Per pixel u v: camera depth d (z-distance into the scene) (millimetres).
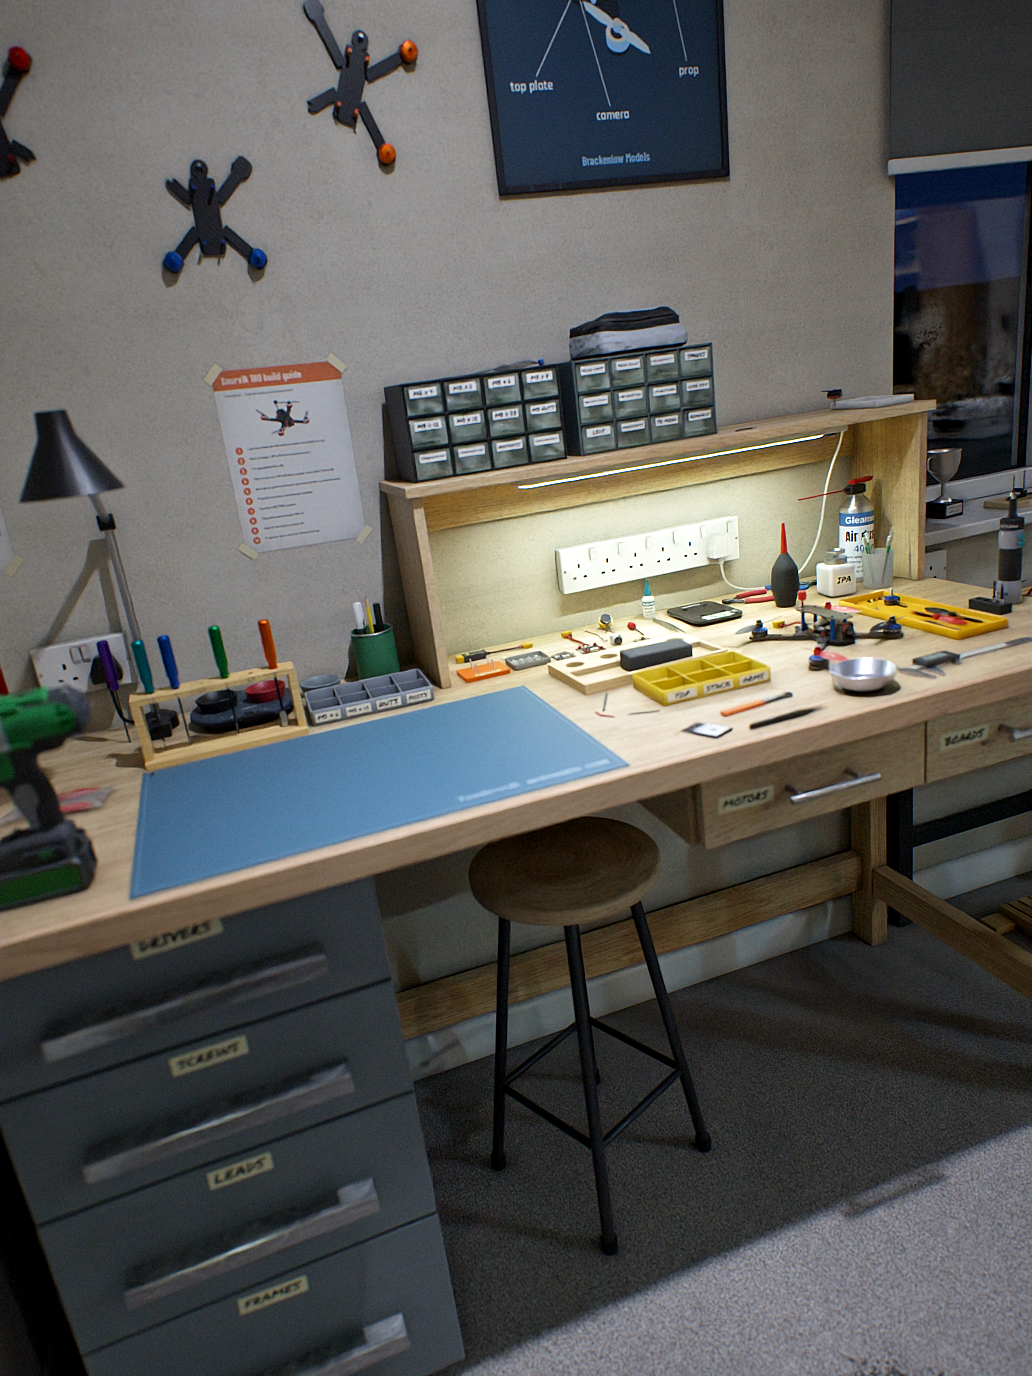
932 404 1730
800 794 1230
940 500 2126
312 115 1465
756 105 1691
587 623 1847
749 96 1682
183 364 1495
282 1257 1195
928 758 1337
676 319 1604
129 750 1477
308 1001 1113
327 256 1523
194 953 1051
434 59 1501
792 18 1672
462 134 1543
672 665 1458
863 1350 1348
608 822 1637
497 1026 1633
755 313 1794
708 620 1725
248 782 1275
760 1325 1398
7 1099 1033
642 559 1820
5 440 1442
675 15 1600
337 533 1641
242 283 1492
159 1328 1162
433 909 1901
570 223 1636
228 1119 1081
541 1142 1775
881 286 1867
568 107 1581
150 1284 1104
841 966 2156
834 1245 1503
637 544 1808
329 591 1663
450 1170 1741
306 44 1439
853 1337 1366
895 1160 1640
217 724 1486
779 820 1278
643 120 1627
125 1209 1105
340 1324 1252
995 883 2396
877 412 1696
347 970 1120
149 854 1099
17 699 975
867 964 2151
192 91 1407
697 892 2113
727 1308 1428
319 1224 1160
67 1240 1091
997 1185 1571
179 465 1530
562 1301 1471
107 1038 1008
